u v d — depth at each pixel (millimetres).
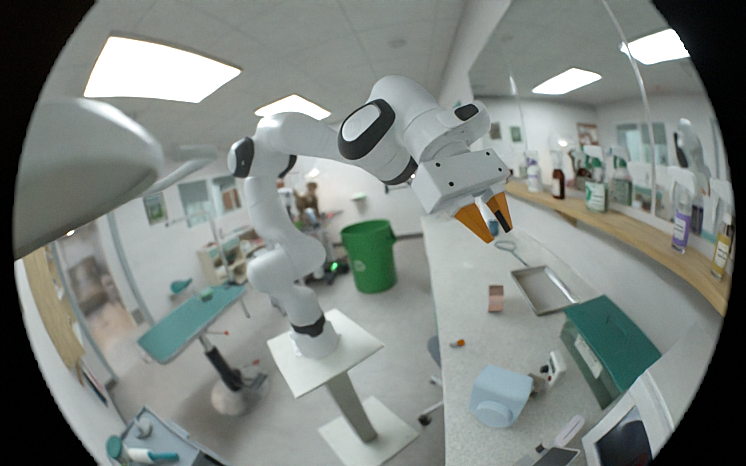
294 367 622
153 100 961
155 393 1007
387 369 1483
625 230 266
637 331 220
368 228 2962
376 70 1951
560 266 702
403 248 3881
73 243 2228
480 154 275
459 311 715
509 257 988
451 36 1301
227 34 769
